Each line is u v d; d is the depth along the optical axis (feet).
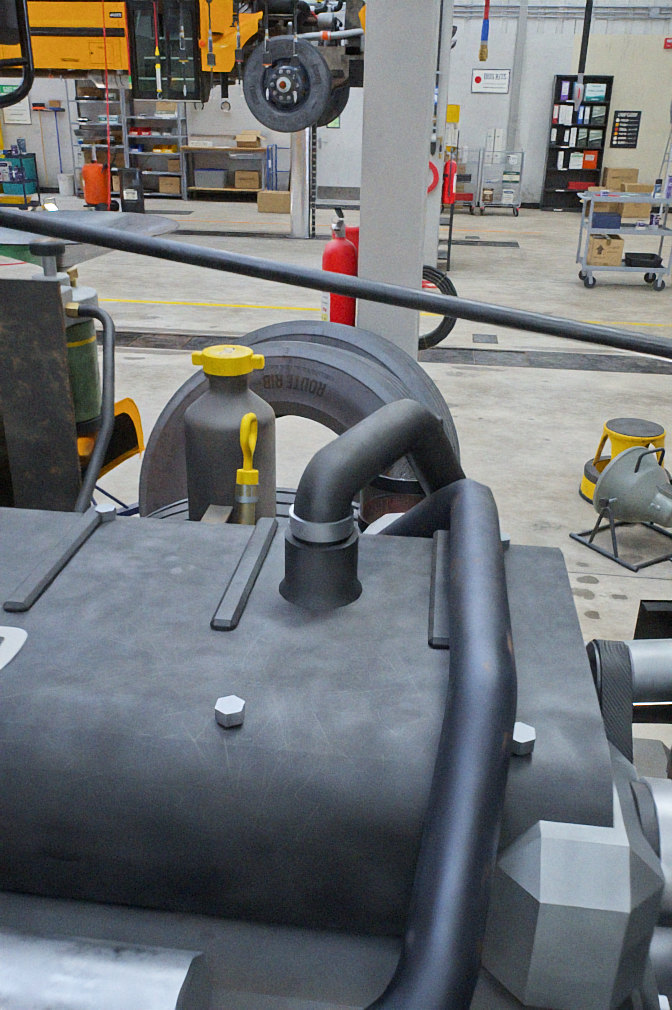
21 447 3.587
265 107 33.918
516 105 49.080
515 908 1.385
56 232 3.150
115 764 1.476
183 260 3.084
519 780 1.419
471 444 16.003
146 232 10.560
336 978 1.538
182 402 9.250
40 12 33.251
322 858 1.463
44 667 1.632
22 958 1.250
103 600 1.851
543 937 1.362
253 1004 1.504
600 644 2.767
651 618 6.071
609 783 1.407
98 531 2.142
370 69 9.234
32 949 1.270
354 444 1.854
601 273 32.271
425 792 1.423
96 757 1.482
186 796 1.460
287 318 24.823
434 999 1.190
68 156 53.375
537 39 47.770
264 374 8.925
